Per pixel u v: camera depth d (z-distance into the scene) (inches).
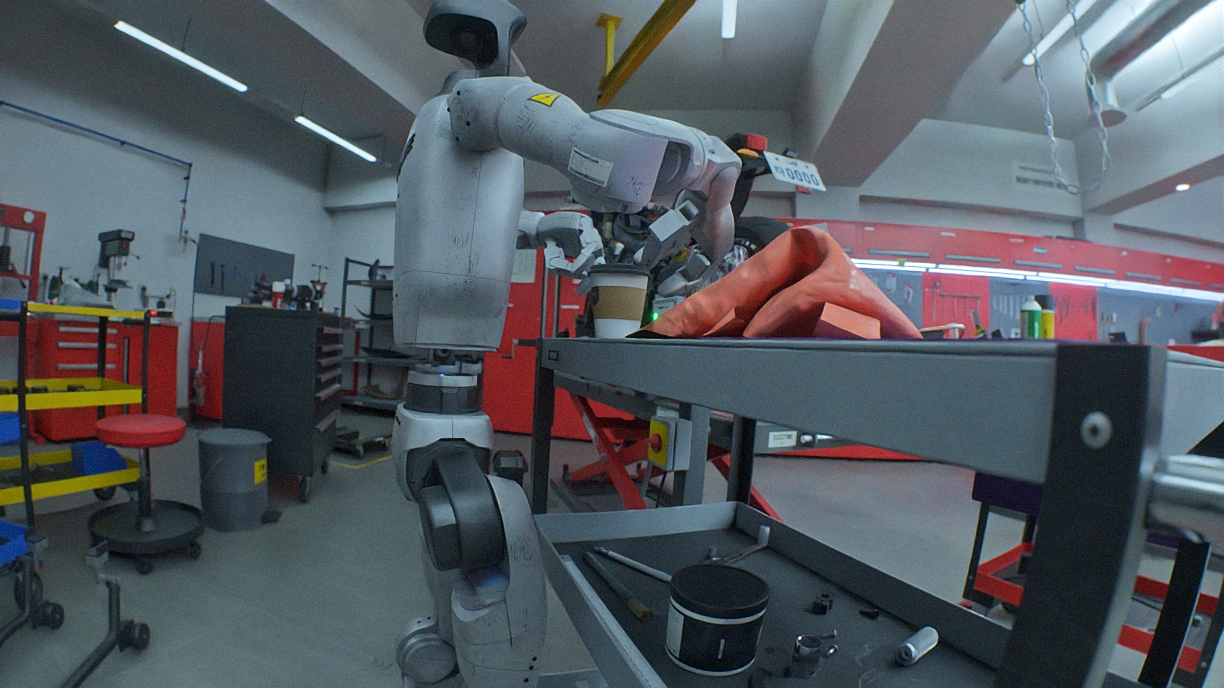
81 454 59.29
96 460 61.26
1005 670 4.06
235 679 36.59
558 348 27.38
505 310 22.45
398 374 214.80
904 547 73.28
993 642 14.43
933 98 89.05
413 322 20.95
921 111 96.02
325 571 62.77
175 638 39.97
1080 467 3.77
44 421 93.54
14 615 32.28
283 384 86.18
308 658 42.68
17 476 51.74
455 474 19.85
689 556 29.76
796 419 9.31
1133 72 77.06
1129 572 3.12
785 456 154.30
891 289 156.49
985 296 145.44
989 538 70.99
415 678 26.40
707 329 18.40
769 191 166.09
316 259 221.50
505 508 18.99
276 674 38.95
